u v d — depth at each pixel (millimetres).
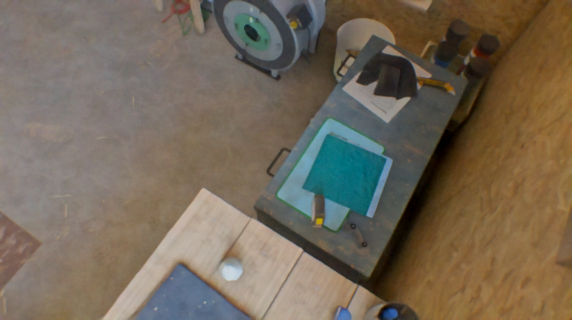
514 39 1668
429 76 1438
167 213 1769
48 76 2073
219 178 1852
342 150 1285
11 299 1587
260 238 982
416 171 1269
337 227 1176
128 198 1794
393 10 1906
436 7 1760
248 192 1826
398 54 1478
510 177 868
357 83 1400
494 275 682
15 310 1569
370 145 1301
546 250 569
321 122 1337
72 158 1871
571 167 632
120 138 1926
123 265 1663
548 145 766
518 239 671
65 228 1723
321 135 1311
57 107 1991
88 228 1727
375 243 1162
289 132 1972
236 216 1004
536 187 716
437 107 1380
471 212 991
